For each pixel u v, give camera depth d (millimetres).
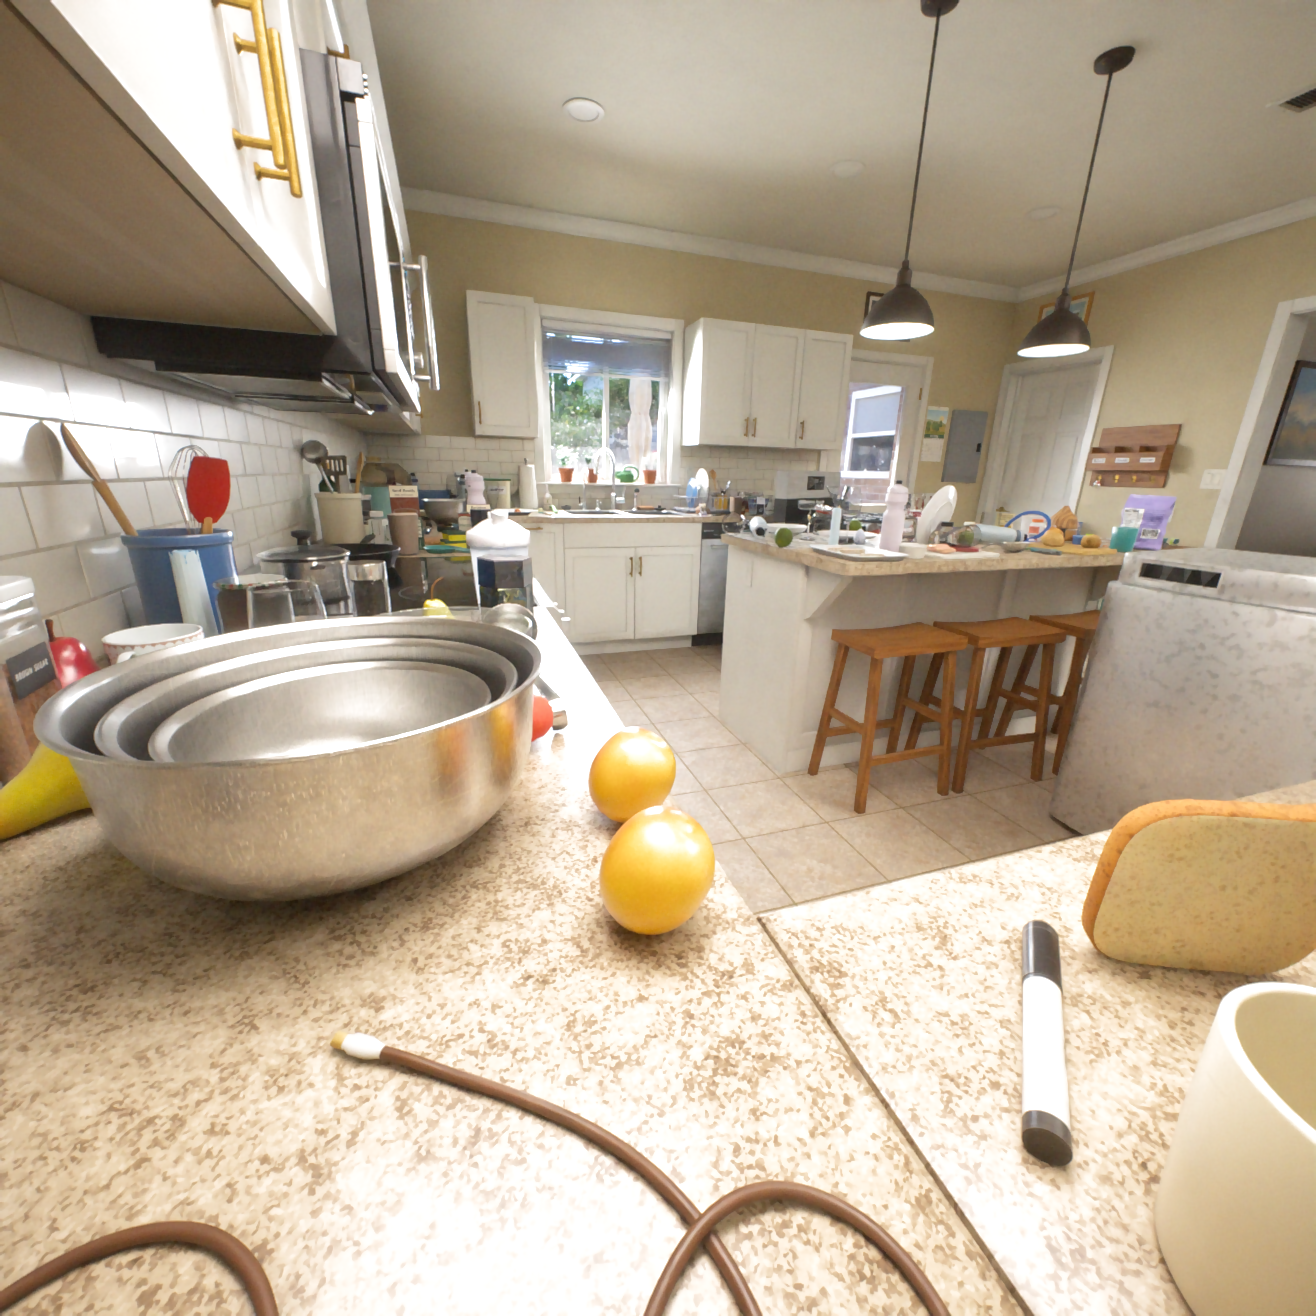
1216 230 3480
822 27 2014
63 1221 208
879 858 1886
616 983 310
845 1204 214
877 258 4115
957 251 3954
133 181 428
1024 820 2117
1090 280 4217
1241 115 2435
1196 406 3687
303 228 785
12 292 686
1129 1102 257
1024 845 1972
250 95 590
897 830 2038
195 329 873
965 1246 207
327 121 851
